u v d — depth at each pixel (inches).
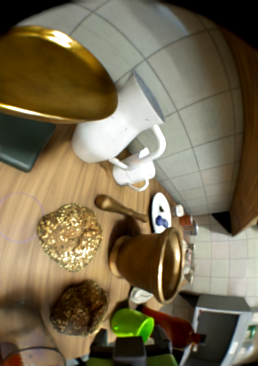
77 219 6.78
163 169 18.71
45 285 5.67
